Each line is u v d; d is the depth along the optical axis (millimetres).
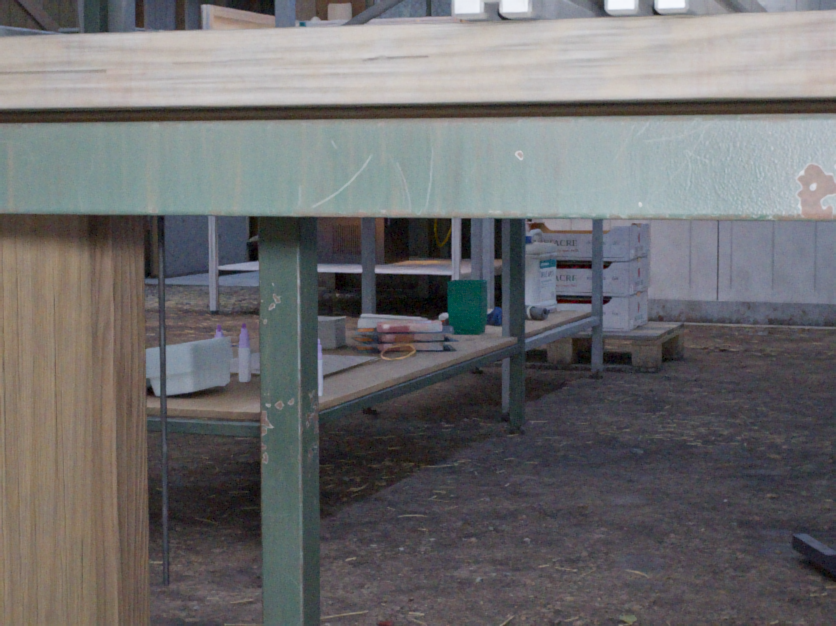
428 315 8362
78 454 1495
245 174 724
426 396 5508
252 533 3500
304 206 716
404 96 661
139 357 1549
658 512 3692
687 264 7875
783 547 3364
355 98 668
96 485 1522
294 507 1501
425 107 723
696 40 621
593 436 4711
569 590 3027
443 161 693
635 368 6098
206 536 3472
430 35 655
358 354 4289
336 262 8680
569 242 6232
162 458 1485
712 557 3273
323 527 3555
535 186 681
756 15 613
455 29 652
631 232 6188
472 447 4540
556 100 643
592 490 3941
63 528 1475
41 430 1439
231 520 3629
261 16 8816
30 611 1431
